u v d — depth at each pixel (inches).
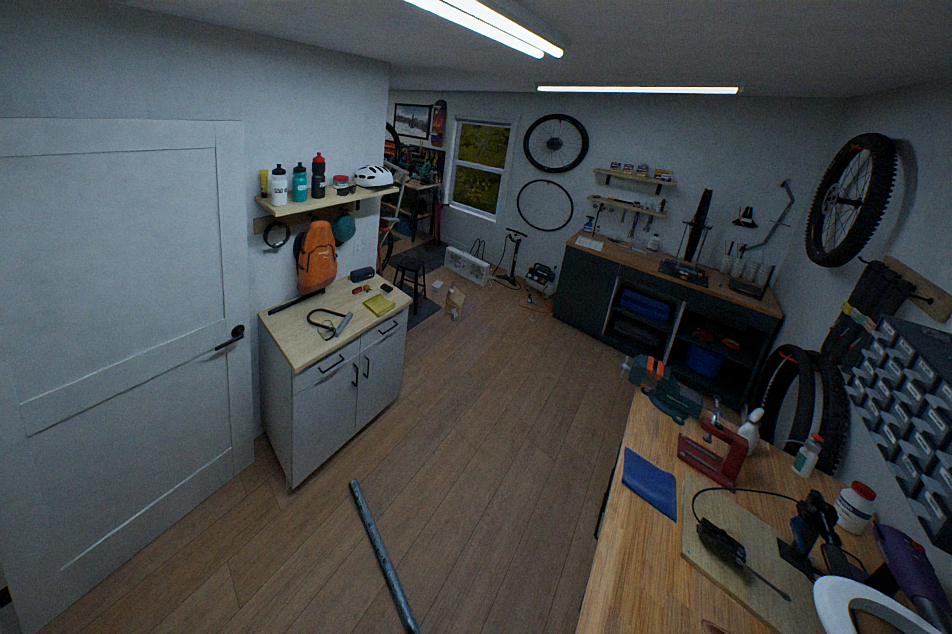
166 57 46.78
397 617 48.98
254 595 50.10
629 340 107.86
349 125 73.90
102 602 48.34
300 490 63.99
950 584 29.62
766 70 54.76
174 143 44.97
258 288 65.96
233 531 57.26
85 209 39.73
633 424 47.53
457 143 181.84
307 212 69.77
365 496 63.79
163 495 55.00
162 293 48.27
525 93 145.17
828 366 53.43
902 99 59.03
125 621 46.78
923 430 28.23
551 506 64.40
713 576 31.51
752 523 36.02
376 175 70.03
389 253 125.61
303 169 58.27
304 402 58.18
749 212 96.47
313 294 73.48
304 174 58.49
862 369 38.35
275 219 64.51
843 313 51.91
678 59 51.10
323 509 61.28
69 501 45.01
